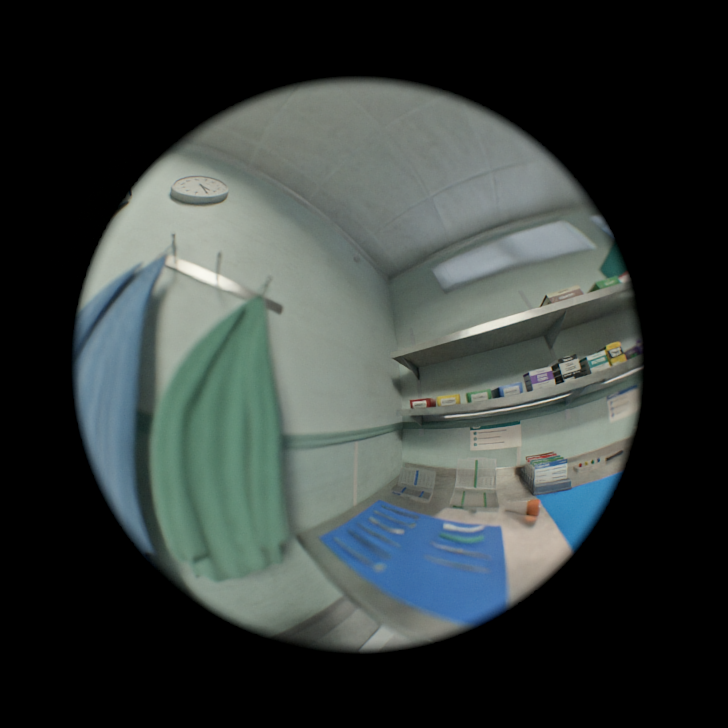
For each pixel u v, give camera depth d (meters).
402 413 0.646
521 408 0.387
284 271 0.430
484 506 0.202
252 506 0.150
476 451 0.496
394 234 0.878
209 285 0.219
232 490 0.142
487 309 0.618
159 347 0.116
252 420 0.224
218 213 0.185
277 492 0.196
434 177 0.348
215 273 0.230
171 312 0.139
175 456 0.079
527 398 0.268
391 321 1.123
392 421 0.782
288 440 0.327
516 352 0.460
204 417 0.153
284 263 0.433
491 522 0.131
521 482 0.205
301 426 0.377
